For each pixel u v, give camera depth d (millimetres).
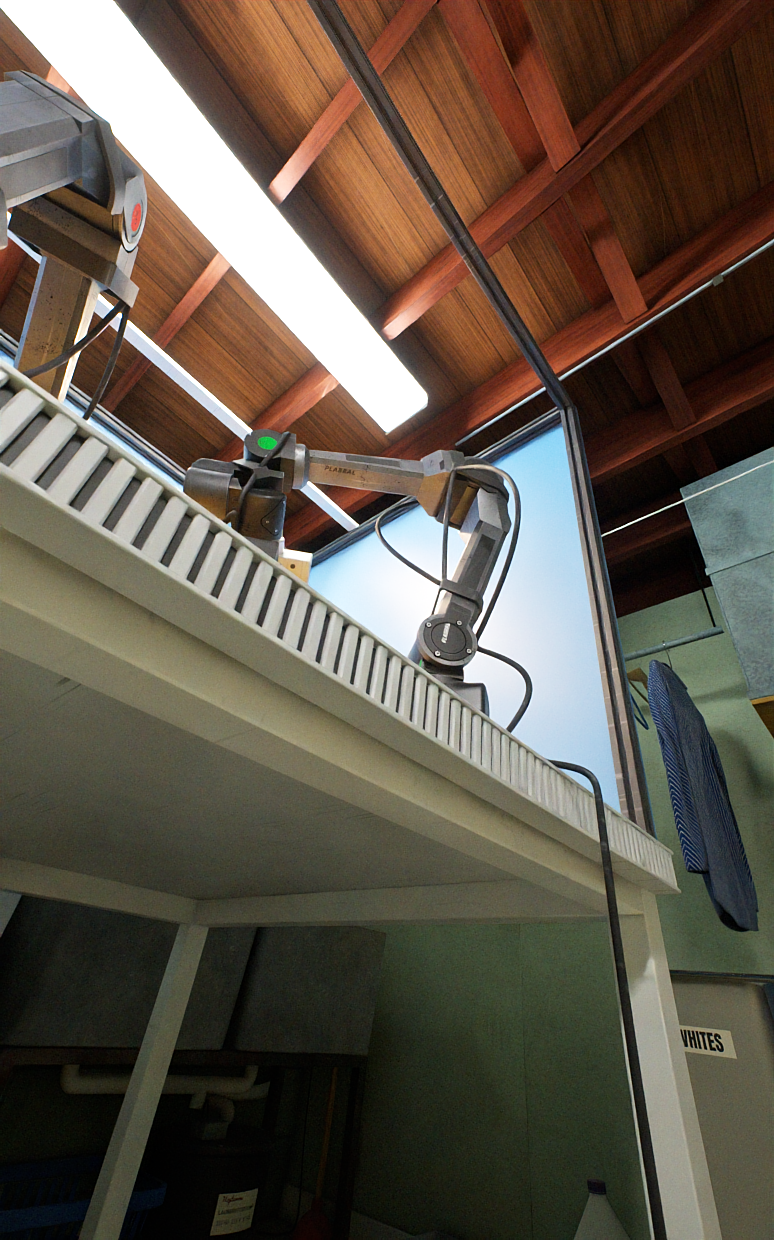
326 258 1565
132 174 468
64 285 499
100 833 709
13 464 185
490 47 1102
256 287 1367
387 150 1362
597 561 935
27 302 1751
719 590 1525
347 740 320
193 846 721
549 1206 1521
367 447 2076
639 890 594
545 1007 1774
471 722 367
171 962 1082
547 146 1182
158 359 1276
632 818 676
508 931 1984
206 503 579
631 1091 517
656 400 1777
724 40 1025
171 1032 1016
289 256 1304
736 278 1518
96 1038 1265
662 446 1699
